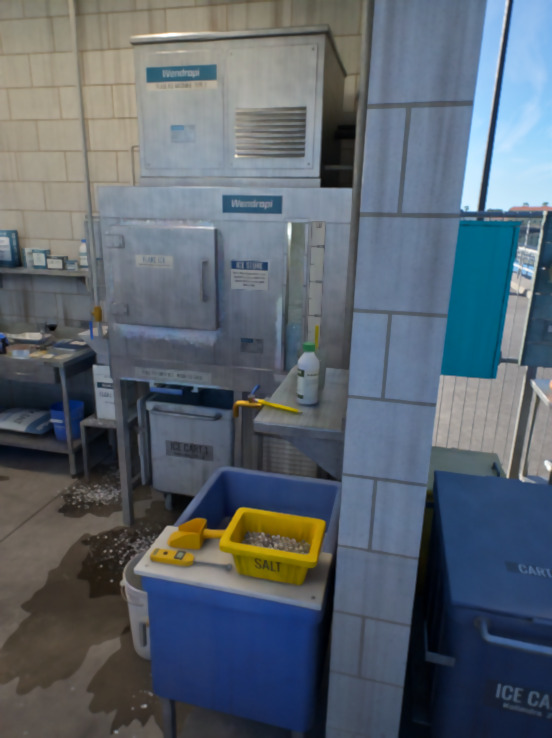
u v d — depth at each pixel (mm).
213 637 1567
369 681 1392
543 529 1756
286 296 2435
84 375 4088
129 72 3342
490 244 1934
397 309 1097
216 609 1533
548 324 3090
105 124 3477
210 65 2357
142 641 1965
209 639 1573
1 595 2512
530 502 1923
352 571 1308
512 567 1560
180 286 2493
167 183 2559
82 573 2670
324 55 2237
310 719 1583
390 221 1051
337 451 1338
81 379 4106
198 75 2382
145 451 3063
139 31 3257
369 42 1567
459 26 931
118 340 2719
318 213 2286
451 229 1028
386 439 1186
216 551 1636
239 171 2462
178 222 2456
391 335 1116
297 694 1548
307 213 2298
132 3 3221
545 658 1411
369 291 1101
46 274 3617
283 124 2351
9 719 1906
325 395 1488
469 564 1568
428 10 936
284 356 2516
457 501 1917
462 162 990
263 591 1466
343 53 3012
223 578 1515
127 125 3442
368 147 1023
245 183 2465
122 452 2924
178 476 3029
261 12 3058
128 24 3261
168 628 1602
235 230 2399
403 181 1025
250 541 1575
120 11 3252
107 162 3548
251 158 2428
